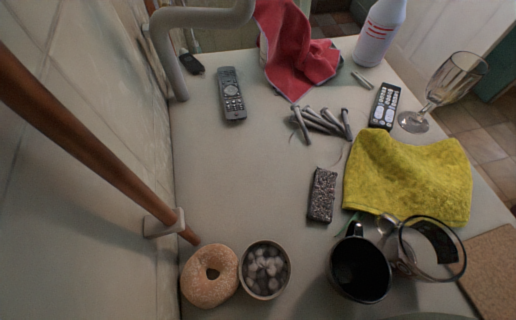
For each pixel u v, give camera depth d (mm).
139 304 220
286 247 382
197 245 372
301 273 364
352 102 566
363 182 429
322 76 582
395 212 413
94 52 236
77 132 118
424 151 487
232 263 344
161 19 378
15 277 109
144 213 271
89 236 168
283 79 571
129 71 325
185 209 405
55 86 166
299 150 484
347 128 493
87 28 232
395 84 608
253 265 345
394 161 432
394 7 517
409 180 423
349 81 605
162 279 287
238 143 484
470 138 1665
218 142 483
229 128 504
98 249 176
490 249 394
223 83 545
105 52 261
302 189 438
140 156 295
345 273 363
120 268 200
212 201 415
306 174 455
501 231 411
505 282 369
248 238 386
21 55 141
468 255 386
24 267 115
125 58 321
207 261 344
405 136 520
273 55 553
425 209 406
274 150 481
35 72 150
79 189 168
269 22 488
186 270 335
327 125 501
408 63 1699
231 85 542
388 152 436
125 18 362
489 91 1803
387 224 413
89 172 184
